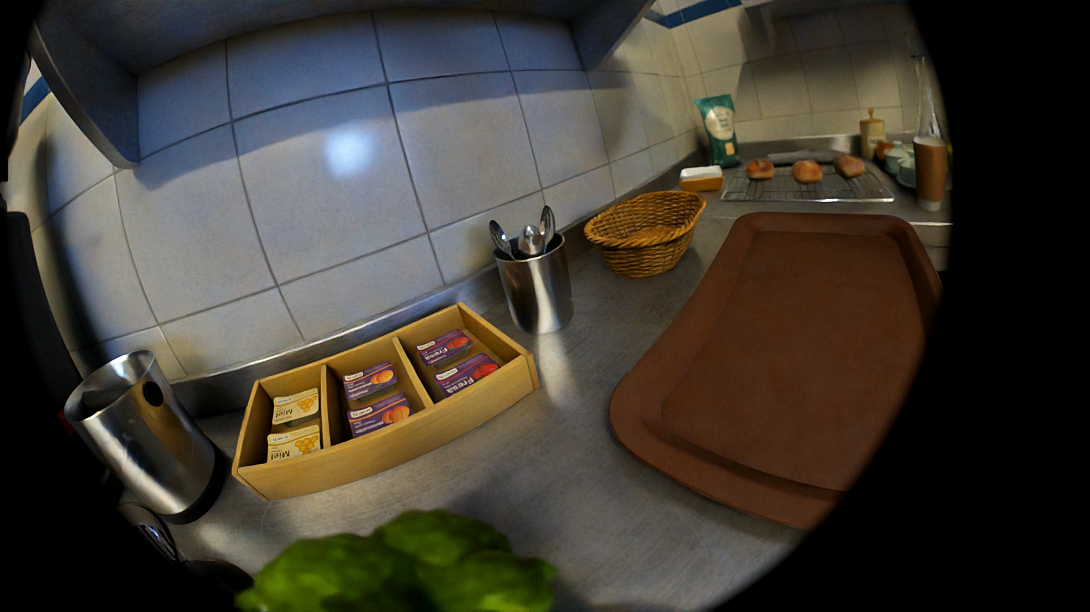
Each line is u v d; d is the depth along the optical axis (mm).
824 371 66
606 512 81
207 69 214
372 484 130
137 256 166
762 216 298
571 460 130
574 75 491
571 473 120
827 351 77
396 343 274
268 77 256
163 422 75
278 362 240
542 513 94
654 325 237
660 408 139
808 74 396
